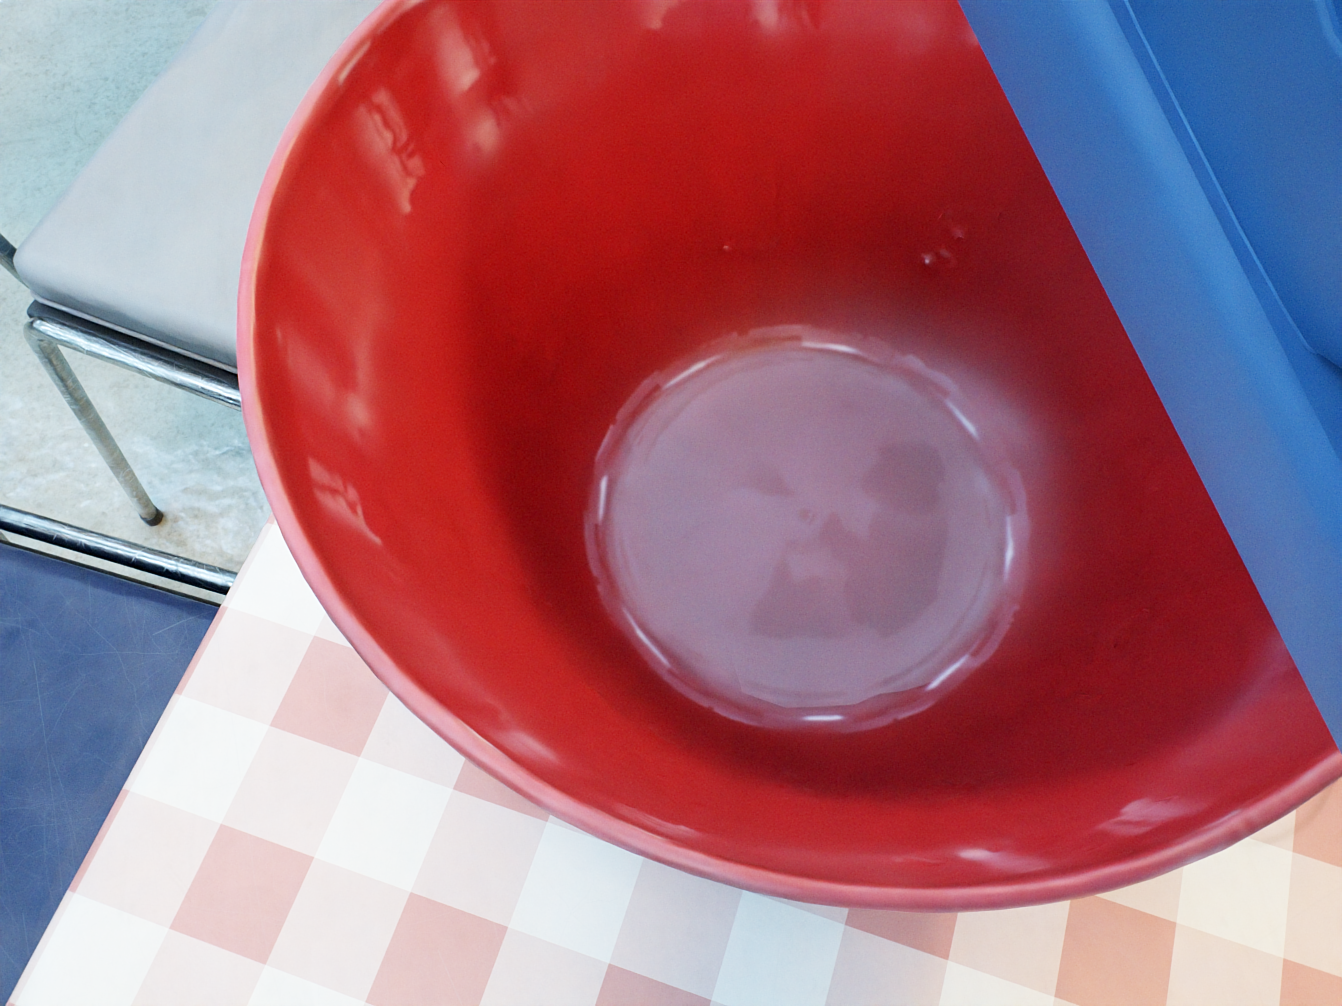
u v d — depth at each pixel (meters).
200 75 0.843
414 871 0.330
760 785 0.305
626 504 0.378
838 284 0.401
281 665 0.356
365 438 0.277
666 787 0.273
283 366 0.243
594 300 0.376
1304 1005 0.319
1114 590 0.335
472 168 0.320
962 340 0.393
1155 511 0.334
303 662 0.357
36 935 0.580
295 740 0.346
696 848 0.193
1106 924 0.328
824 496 0.380
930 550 0.373
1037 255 0.367
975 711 0.336
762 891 0.187
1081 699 0.309
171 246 0.773
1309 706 0.226
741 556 0.370
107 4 1.513
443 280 0.321
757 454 0.387
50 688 0.637
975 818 0.266
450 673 0.239
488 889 0.328
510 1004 0.315
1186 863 0.190
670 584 0.366
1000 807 0.269
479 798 0.340
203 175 0.801
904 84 0.354
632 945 0.322
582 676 0.323
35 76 1.454
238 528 1.182
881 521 0.377
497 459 0.344
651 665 0.349
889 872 0.213
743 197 0.382
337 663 0.357
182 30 1.495
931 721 0.339
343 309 0.277
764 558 0.370
